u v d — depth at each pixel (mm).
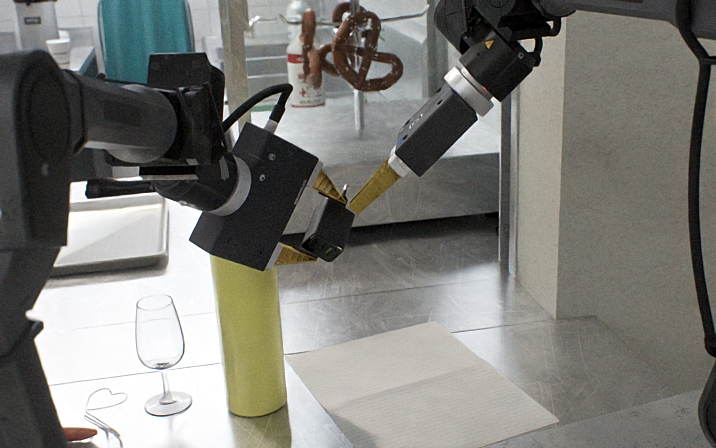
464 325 1170
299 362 1089
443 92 865
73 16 4243
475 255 1402
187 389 1040
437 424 948
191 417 981
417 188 1488
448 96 809
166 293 1308
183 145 644
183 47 4335
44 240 388
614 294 1185
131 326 1206
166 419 979
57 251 408
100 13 4264
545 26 816
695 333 1234
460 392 1008
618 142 1111
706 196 1163
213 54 3829
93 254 1469
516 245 1299
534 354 1087
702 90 595
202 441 935
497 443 847
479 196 1516
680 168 1142
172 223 1606
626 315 1200
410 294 1270
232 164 751
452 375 1043
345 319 1201
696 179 609
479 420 952
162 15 4284
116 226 1599
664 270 1188
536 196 1200
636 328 1210
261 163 783
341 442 924
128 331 1192
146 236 1542
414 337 1141
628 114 1101
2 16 4179
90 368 1098
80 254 1471
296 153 812
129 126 543
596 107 1089
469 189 1508
